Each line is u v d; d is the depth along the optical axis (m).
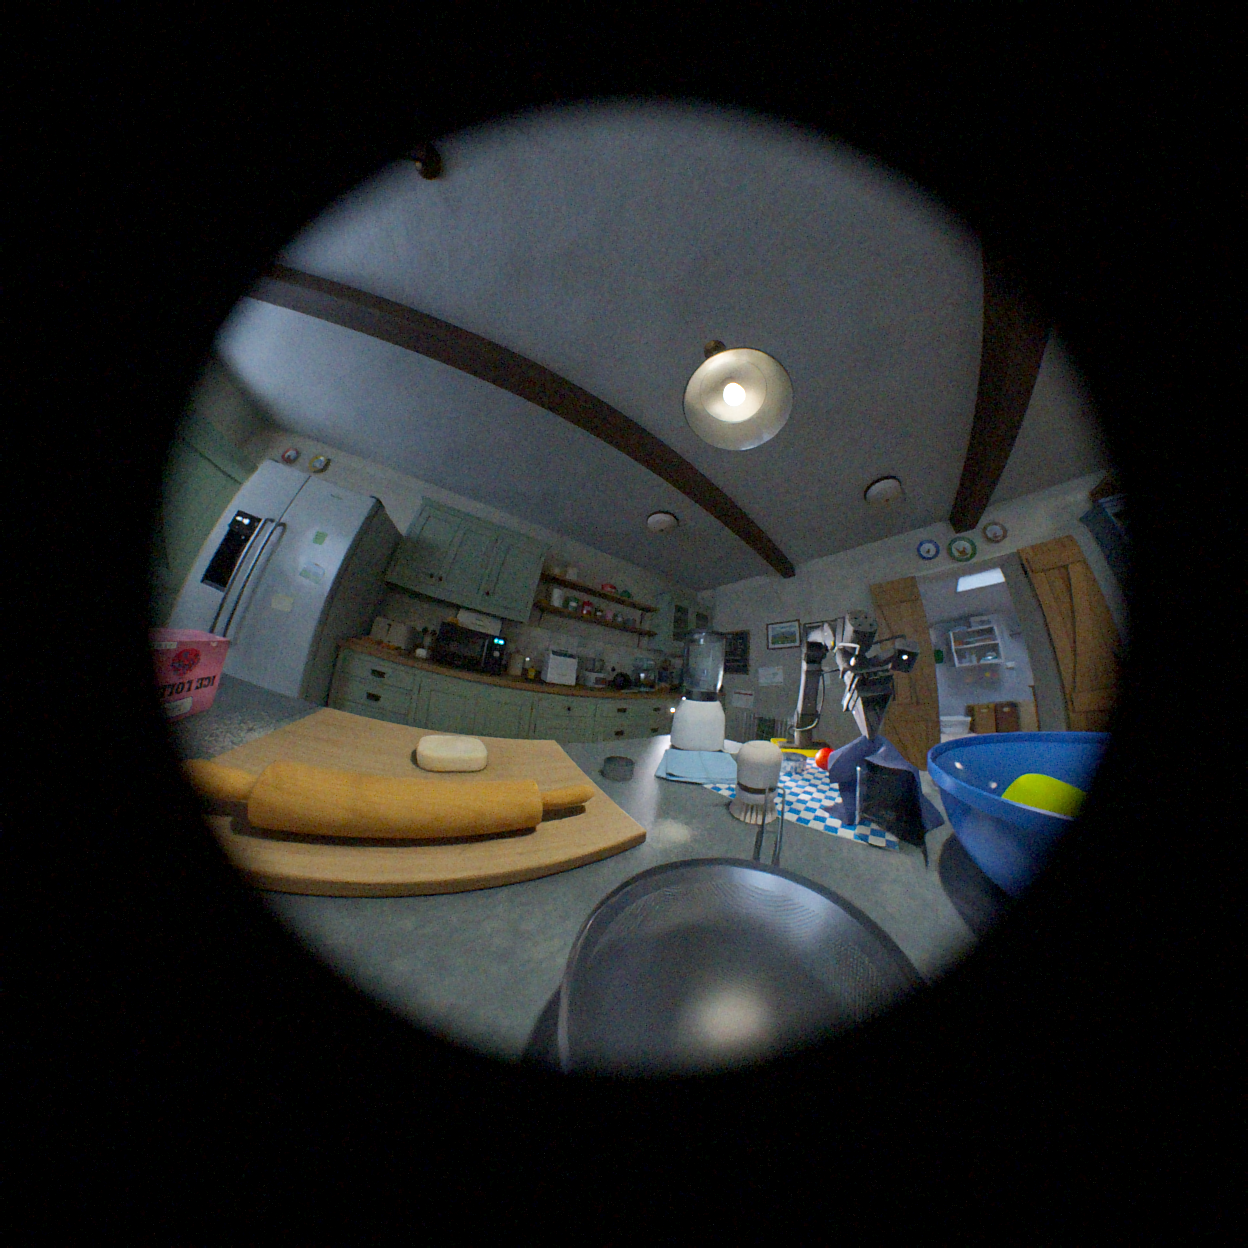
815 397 0.764
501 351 0.675
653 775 0.385
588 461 1.437
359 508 0.754
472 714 1.109
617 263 0.406
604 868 0.140
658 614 2.797
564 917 0.080
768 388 0.468
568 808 0.218
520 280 0.429
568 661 1.749
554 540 2.350
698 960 0.051
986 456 0.445
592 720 1.587
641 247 0.352
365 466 1.192
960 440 0.552
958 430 0.519
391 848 0.072
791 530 1.820
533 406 1.027
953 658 1.917
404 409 0.880
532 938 0.057
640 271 0.432
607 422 1.015
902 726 1.016
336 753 0.124
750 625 2.682
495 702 1.224
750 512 1.718
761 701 2.228
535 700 1.380
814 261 0.276
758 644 2.509
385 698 0.810
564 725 1.449
